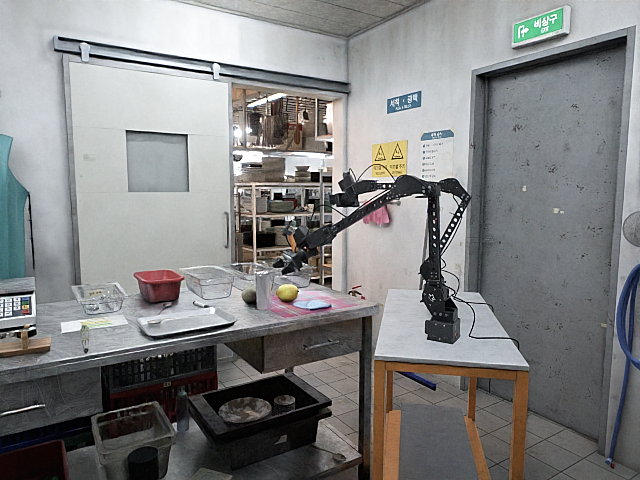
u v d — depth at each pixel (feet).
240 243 19.192
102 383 8.238
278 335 5.314
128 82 9.426
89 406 4.271
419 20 10.158
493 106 9.084
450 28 9.435
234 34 10.703
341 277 13.066
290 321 5.271
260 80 11.125
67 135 8.913
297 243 5.676
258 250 18.790
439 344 4.913
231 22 10.638
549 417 8.448
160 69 9.734
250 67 10.794
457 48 9.313
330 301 6.144
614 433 7.039
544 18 7.575
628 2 6.647
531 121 8.416
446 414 7.023
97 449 6.348
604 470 6.947
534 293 8.562
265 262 20.006
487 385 9.593
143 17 9.603
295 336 5.443
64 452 5.452
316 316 5.464
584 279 7.762
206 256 10.677
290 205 19.558
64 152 9.046
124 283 9.745
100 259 9.446
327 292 6.706
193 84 10.149
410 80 10.501
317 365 11.117
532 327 8.636
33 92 8.678
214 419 5.961
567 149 7.882
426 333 5.083
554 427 8.211
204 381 8.937
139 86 9.548
